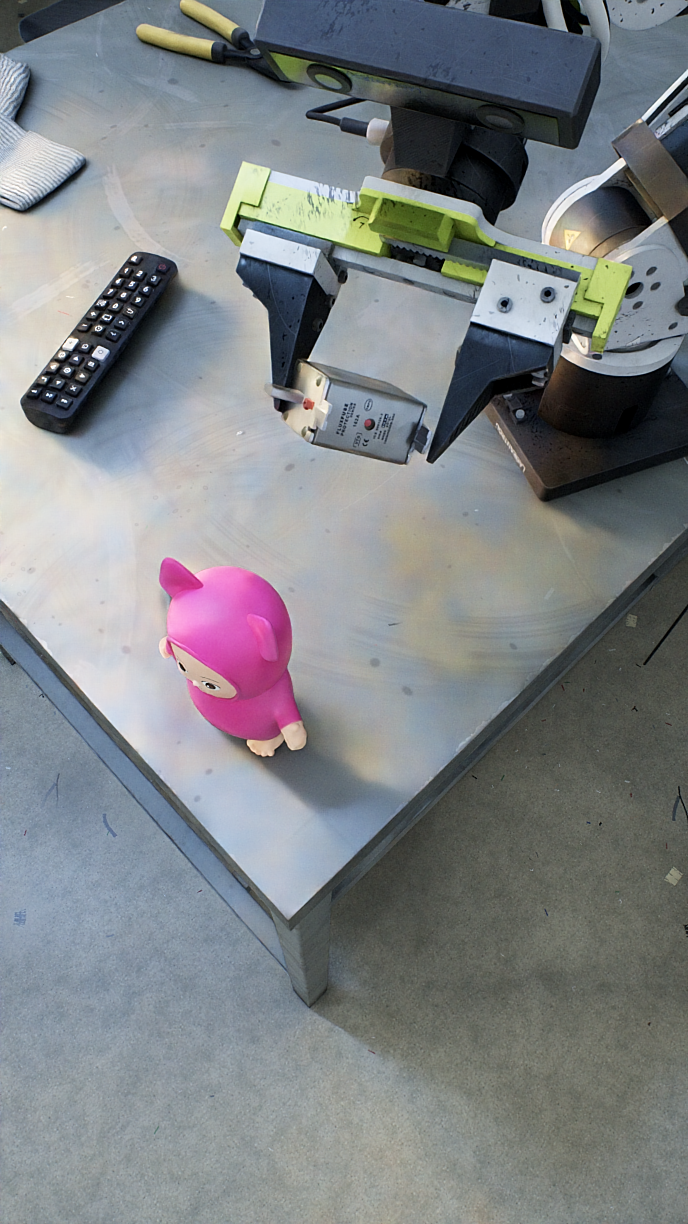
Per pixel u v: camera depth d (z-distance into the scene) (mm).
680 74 849
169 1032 1183
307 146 774
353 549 563
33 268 687
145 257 667
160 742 496
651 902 1284
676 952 1250
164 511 574
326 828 474
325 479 591
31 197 717
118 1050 1171
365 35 302
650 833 1335
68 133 776
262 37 312
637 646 1495
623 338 529
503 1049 1183
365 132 399
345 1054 1175
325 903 618
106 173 749
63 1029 1181
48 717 1404
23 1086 1146
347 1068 1167
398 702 511
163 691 511
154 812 1181
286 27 310
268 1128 1130
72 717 1246
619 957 1245
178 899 1270
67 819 1324
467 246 368
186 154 764
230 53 825
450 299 681
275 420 615
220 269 691
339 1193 1097
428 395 631
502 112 299
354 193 388
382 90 317
